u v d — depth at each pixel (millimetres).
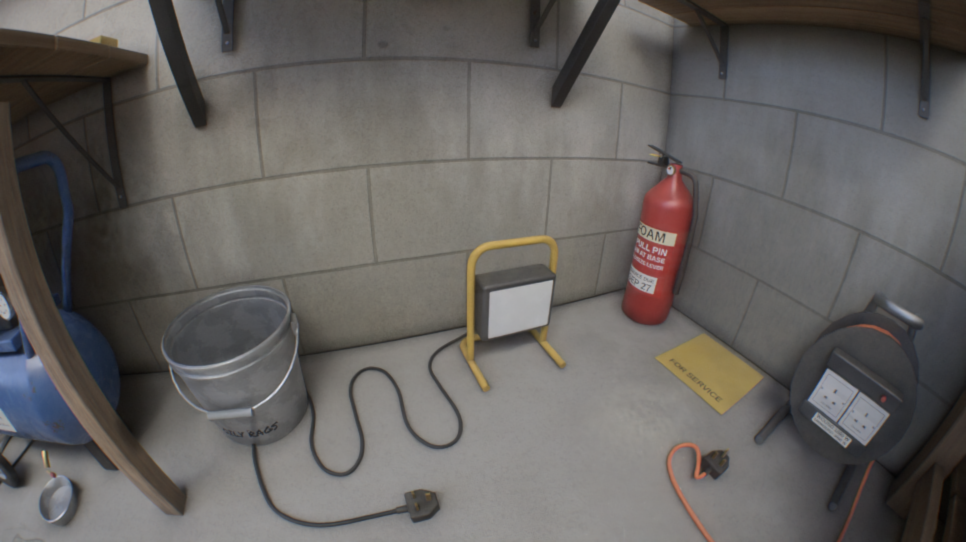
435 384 721
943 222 226
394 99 632
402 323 850
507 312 710
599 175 900
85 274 450
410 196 729
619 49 764
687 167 891
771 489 392
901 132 289
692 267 929
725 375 700
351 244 720
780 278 647
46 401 197
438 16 589
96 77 302
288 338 541
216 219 575
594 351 829
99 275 472
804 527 293
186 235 556
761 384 653
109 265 480
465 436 593
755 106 632
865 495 275
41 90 197
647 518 411
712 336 859
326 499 439
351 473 495
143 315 557
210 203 558
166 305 580
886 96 300
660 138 936
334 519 408
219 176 548
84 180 391
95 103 350
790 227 607
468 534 410
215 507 365
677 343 842
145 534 256
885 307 290
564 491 479
